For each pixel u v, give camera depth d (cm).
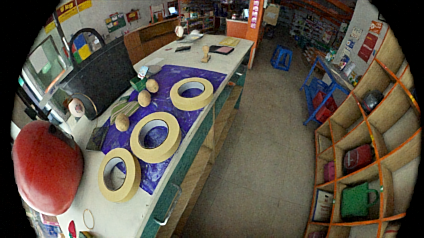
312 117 128.8
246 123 139.7
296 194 96.8
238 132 133.2
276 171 110.3
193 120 30.6
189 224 85.2
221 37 73.2
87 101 24.7
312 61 235.7
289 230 78.5
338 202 56.3
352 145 69.9
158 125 29.4
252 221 86.7
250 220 87.3
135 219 17.9
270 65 226.2
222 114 91.5
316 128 139.5
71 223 11.4
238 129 135.2
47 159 8.0
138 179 21.5
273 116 146.8
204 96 31.6
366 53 44.6
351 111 76.9
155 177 22.9
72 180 14.9
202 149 76.6
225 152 120.9
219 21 384.7
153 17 174.1
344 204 50.2
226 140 127.9
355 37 54.6
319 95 125.4
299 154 119.4
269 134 132.6
